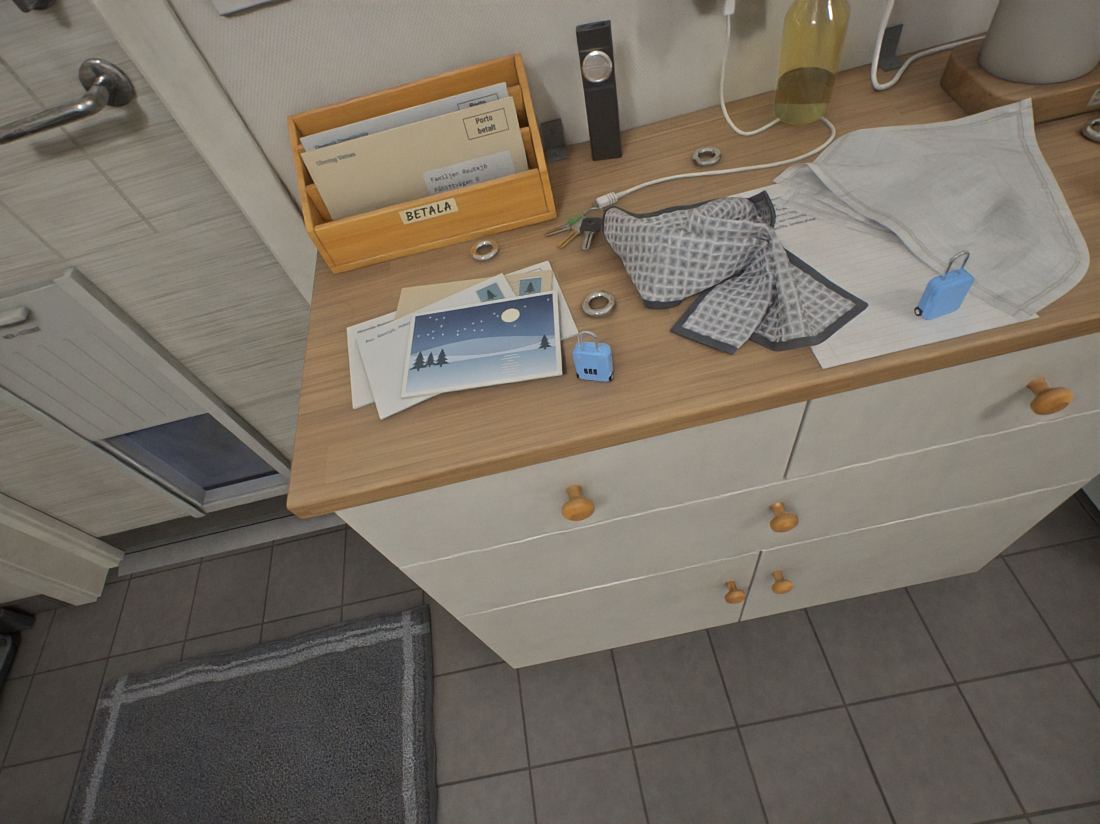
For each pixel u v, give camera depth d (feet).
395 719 3.879
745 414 1.564
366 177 1.966
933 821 3.109
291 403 3.879
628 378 1.617
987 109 1.878
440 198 1.948
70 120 2.129
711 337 1.615
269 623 4.494
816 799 3.255
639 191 2.072
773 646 3.729
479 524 1.996
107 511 4.574
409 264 2.091
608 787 3.475
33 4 1.935
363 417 1.725
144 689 4.354
